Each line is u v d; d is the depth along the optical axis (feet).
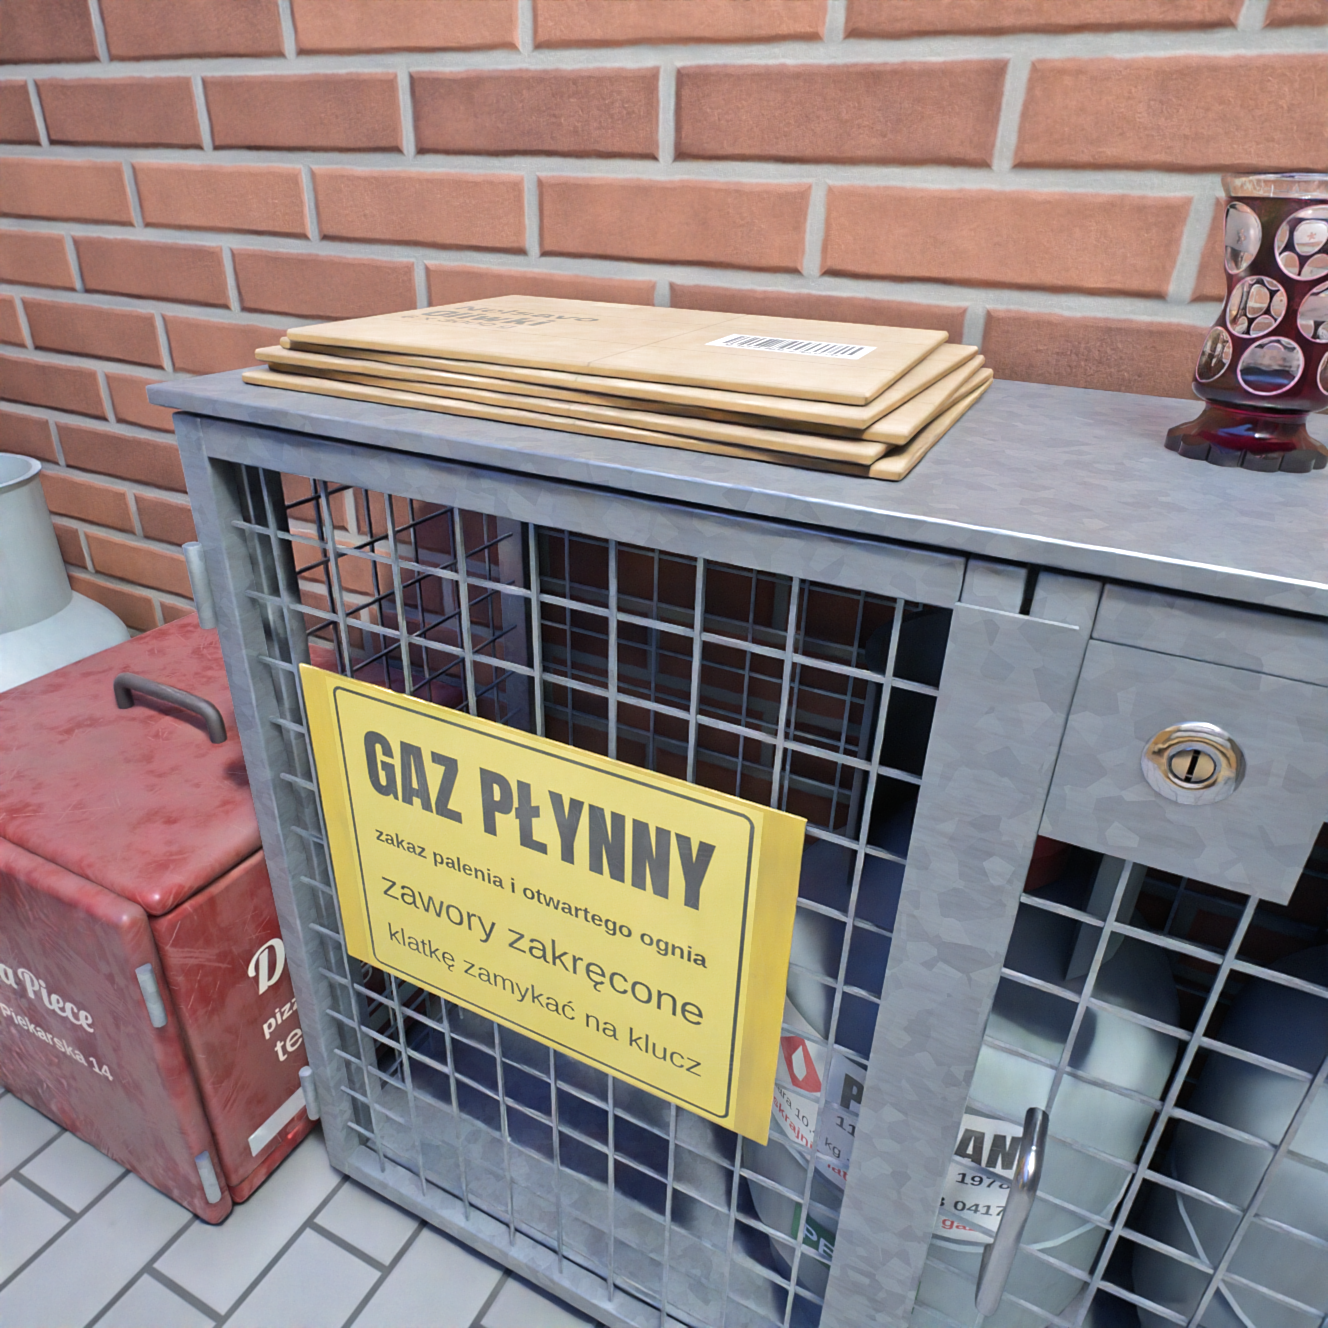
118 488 4.032
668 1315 2.584
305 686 2.050
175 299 3.425
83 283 3.613
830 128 2.224
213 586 2.065
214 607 2.091
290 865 2.405
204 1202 2.836
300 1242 2.910
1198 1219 2.061
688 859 1.737
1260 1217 1.538
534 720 3.347
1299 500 1.403
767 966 1.757
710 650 2.981
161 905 2.416
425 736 1.933
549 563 3.133
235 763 2.948
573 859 1.880
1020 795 1.375
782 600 2.791
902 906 1.552
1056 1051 1.869
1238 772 1.230
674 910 1.808
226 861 2.575
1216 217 1.963
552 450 1.523
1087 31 1.936
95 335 3.703
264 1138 2.978
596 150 2.500
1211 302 2.025
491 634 3.062
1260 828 1.251
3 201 3.631
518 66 2.504
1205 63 1.872
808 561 1.393
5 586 3.552
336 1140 2.906
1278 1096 1.858
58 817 2.675
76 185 3.420
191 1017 2.591
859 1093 1.967
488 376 1.699
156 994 2.428
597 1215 2.818
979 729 1.363
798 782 3.032
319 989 2.625
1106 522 1.276
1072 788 1.348
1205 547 1.195
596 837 1.824
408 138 2.737
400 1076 3.177
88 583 4.432
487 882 2.035
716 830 1.677
